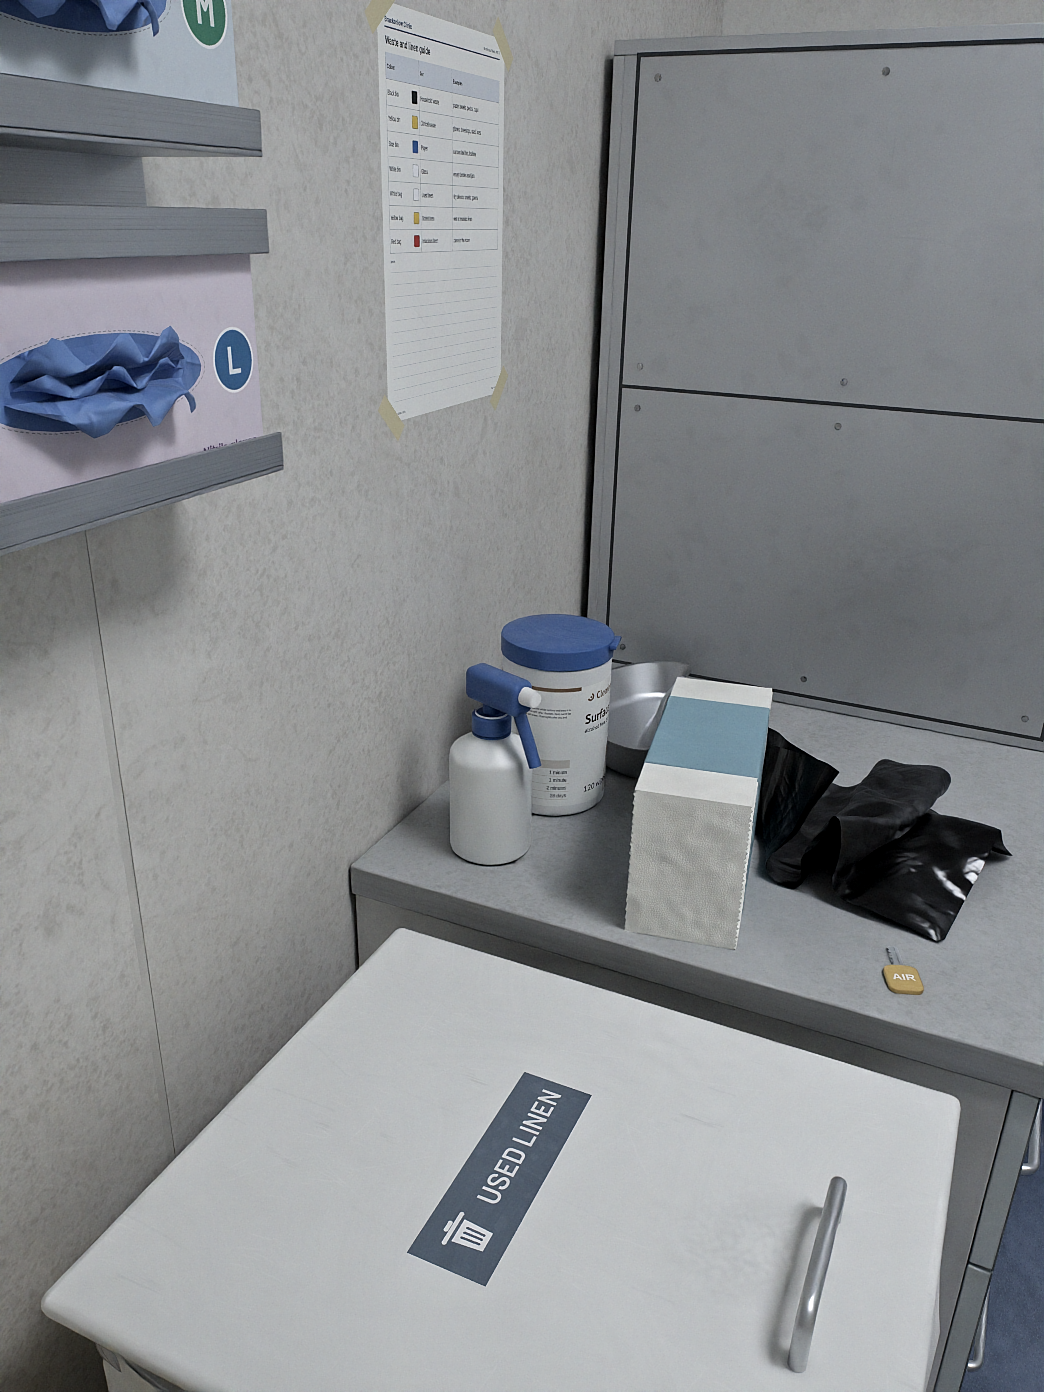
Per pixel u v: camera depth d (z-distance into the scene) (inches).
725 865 33.20
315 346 31.11
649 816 33.24
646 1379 21.97
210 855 31.11
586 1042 30.89
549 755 40.47
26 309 18.68
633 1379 21.96
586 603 55.68
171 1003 30.75
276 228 28.64
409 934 35.34
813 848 36.39
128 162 23.72
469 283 38.43
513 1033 31.17
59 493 19.58
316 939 37.39
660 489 50.62
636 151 45.75
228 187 26.75
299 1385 21.70
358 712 37.10
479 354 40.09
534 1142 27.50
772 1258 24.59
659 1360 22.34
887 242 43.06
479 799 37.25
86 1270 23.95
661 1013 32.09
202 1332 22.68
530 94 40.00
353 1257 24.39
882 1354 22.56
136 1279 23.77
